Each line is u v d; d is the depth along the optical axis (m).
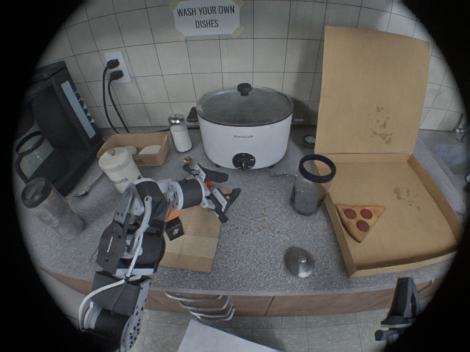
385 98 0.562
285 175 0.619
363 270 0.380
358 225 0.482
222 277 0.420
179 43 0.617
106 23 0.561
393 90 0.552
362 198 0.554
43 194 0.375
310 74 0.679
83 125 0.626
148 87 0.724
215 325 1.052
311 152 0.704
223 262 0.444
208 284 0.410
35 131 0.541
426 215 0.501
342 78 0.543
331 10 0.535
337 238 0.473
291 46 0.617
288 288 0.401
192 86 0.722
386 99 0.563
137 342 0.969
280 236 0.485
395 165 0.645
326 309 0.812
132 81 0.706
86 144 0.654
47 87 0.473
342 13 0.538
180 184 0.371
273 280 0.414
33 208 0.366
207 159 0.689
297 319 1.062
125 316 0.280
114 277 0.289
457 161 0.776
